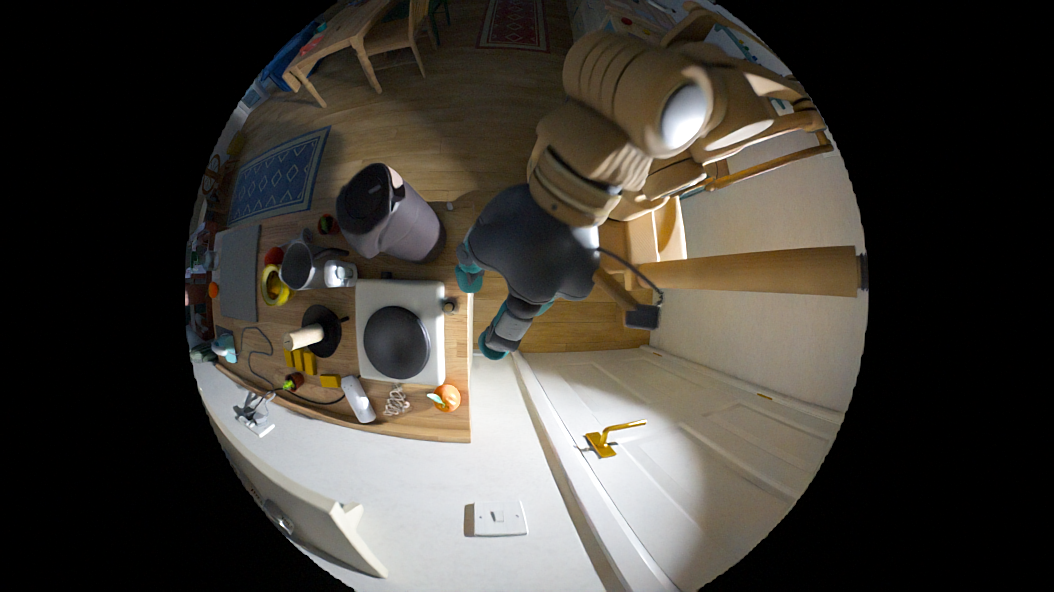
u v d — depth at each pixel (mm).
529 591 156
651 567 160
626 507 335
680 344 1365
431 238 436
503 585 168
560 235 163
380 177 251
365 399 535
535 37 1478
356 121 1306
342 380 518
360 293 502
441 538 254
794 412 428
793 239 592
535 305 179
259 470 94
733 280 270
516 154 1500
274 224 494
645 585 121
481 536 274
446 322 595
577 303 1584
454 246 593
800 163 451
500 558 228
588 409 797
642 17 769
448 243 590
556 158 143
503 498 381
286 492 102
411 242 364
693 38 97
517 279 169
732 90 91
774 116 160
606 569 189
